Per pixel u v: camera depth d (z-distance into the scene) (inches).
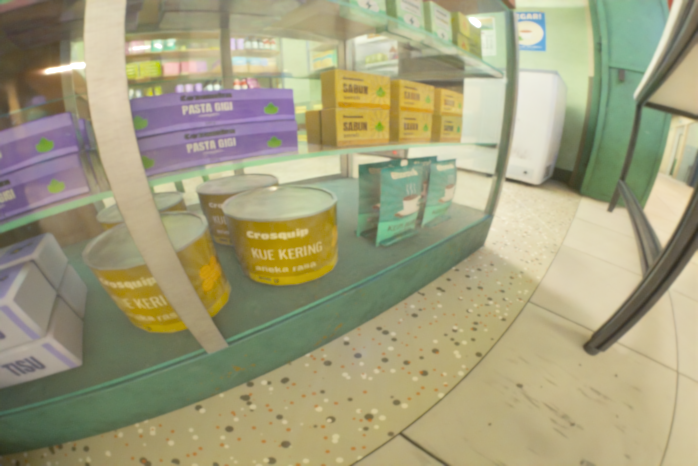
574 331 13.55
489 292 19.00
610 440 5.19
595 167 41.40
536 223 31.61
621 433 5.23
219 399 11.12
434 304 18.28
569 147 53.12
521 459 6.35
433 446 8.24
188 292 7.93
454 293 19.29
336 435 9.34
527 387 10.44
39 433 4.80
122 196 5.47
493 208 23.03
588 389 8.94
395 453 8.14
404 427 9.52
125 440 7.47
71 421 6.05
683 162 138.25
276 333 11.70
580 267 20.87
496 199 22.41
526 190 48.00
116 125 4.57
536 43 42.84
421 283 19.39
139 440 7.71
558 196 44.87
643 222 13.30
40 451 4.56
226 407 10.67
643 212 15.62
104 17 2.77
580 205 39.77
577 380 9.81
